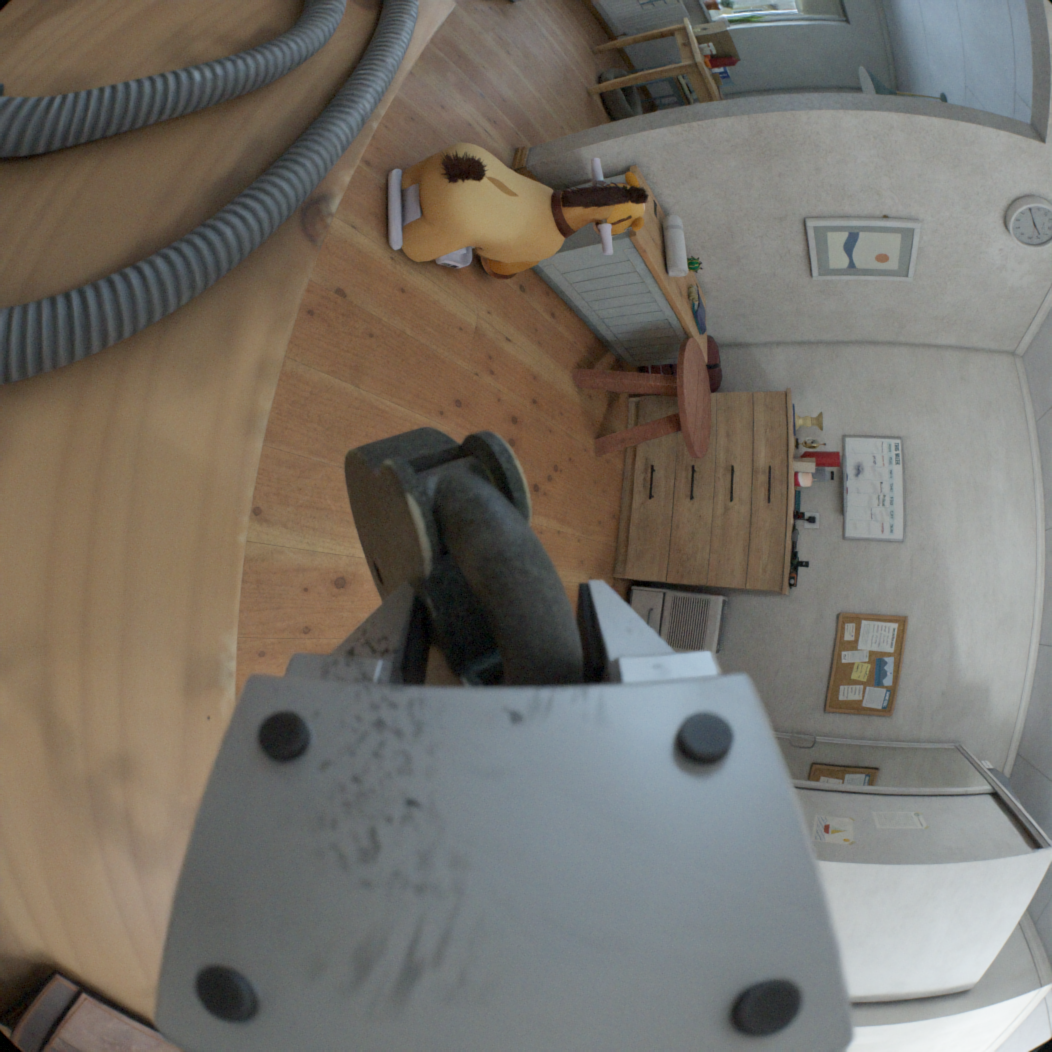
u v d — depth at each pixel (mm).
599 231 1280
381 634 85
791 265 1749
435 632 96
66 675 95
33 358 73
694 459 2204
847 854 926
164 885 108
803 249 1614
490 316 1456
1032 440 1511
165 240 115
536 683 74
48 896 57
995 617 1580
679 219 1510
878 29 1304
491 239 1069
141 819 109
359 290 1023
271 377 165
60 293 85
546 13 1628
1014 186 666
